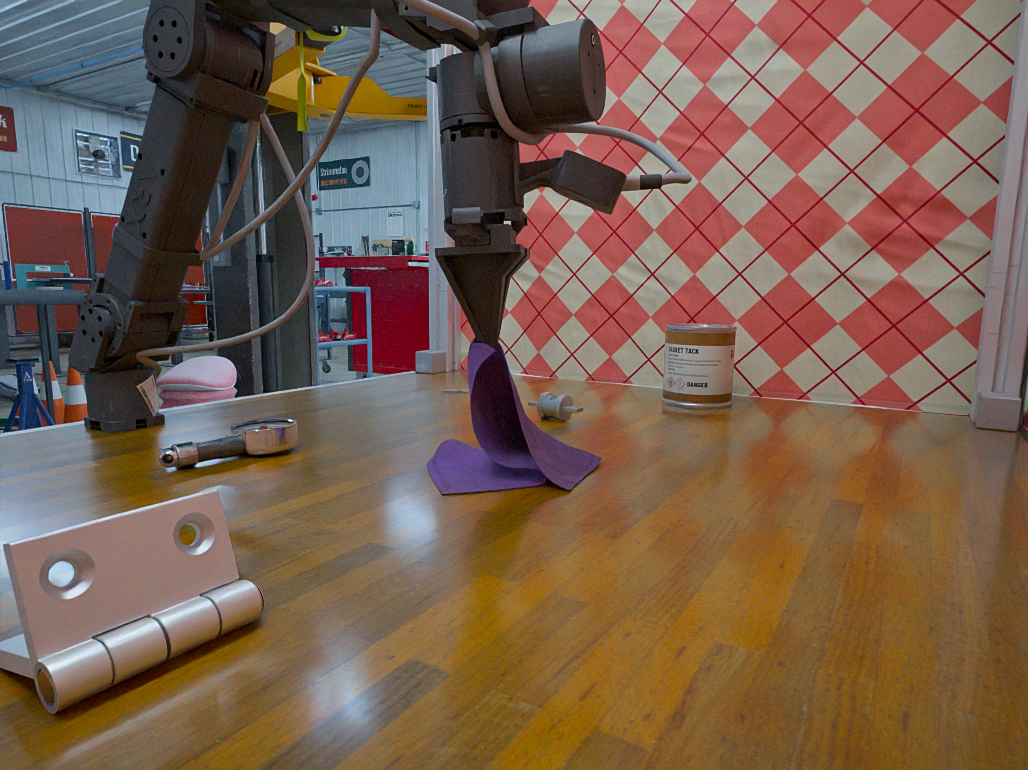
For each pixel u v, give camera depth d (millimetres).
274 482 479
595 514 419
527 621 283
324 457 550
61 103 9605
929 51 752
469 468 512
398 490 463
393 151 10943
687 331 792
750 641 269
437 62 1059
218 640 265
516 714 221
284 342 3647
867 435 662
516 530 390
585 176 443
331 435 632
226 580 276
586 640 268
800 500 452
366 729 213
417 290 5299
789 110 833
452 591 310
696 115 894
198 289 8951
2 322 6998
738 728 216
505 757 201
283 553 352
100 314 599
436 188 1088
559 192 479
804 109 825
